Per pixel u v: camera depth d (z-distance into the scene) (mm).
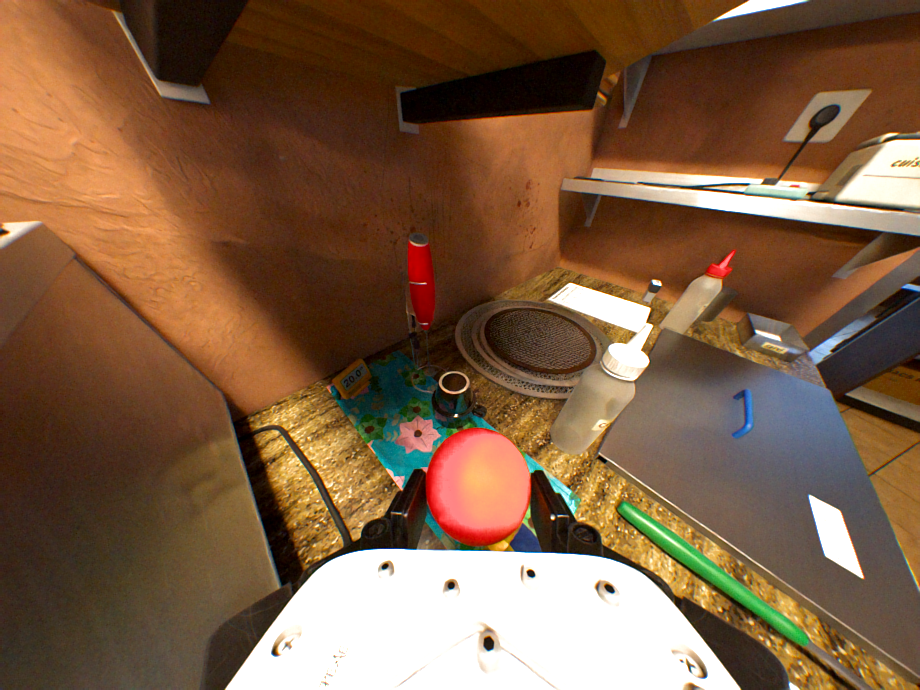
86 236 197
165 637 94
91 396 130
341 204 328
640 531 277
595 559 61
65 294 158
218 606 124
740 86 533
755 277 657
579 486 315
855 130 465
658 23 135
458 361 504
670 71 592
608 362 247
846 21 420
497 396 433
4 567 68
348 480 306
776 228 592
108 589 87
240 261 280
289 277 326
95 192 190
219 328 297
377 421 378
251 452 327
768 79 505
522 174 571
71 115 168
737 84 534
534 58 190
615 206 807
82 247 198
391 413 391
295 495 289
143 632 88
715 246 684
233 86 214
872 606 220
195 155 218
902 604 222
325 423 370
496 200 552
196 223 240
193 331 280
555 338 550
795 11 408
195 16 95
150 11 97
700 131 604
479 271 644
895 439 1427
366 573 58
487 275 681
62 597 75
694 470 321
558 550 92
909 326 1447
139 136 192
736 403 424
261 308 320
